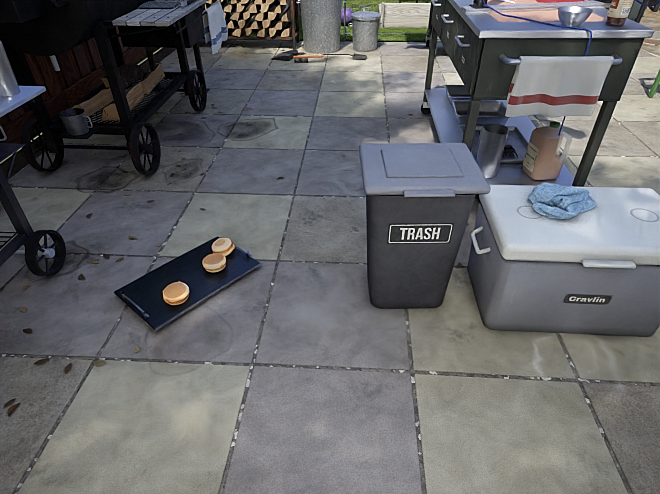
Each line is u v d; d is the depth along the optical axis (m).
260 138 3.155
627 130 3.249
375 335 1.716
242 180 2.676
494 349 1.663
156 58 4.814
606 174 2.726
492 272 1.626
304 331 1.733
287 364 1.612
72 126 2.451
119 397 1.505
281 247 2.161
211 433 1.402
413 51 4.972
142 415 1.452
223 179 2.686
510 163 2.419
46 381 1.558
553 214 1.583
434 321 1.773
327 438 1.388
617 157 2.904
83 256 2.102
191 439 1.387
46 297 1.885
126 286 1.895
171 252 2.126
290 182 2.657
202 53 4.907
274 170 2.776
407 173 1.485
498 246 1.554
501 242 1.523
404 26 5.849
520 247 1.479
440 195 1.411
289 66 4.531
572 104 1.873
